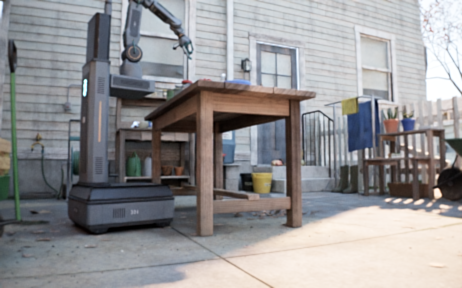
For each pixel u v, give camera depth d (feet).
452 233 5.796
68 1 15.168
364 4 22.958
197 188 6.218
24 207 9.909
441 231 6.019
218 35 18.220
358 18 22.566
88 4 15.535
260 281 3.624
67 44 15.040
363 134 15.611
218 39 18.180
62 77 14.873
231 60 18.017
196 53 17.634
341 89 21.458
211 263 4.331
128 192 6.486
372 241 5.436
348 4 22.289
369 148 16.278
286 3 20.213
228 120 10.071
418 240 5.377
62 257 4.482
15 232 6.028
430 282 3.395
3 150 4.369
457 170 10.736
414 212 8.597
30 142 14.173
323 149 19.343
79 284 3.447
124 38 7.347
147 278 3.709
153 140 9.807
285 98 6.975
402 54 24.151
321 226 6.939
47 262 4.212
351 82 21.874
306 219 7.897
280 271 3.970
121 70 7.237
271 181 16.710
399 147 14.715
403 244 5.146
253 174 15.928
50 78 14.685
